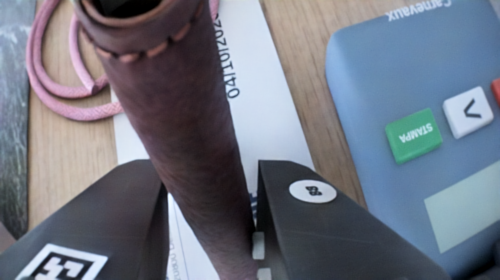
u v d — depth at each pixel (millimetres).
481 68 181
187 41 53
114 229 88
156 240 100
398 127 171
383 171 170
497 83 173
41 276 70
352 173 206
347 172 206
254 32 243
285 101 223
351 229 92
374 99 182
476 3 197
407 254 82
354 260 81
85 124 237
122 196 103
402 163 168
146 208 98
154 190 107
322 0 251
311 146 214
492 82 174
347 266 79
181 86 58
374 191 174
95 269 74
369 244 86
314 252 83
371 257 82
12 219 216
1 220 216
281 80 229
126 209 97
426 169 166
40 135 238
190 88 59
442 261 150
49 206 219
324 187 112
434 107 176
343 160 209
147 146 72
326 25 243
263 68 233
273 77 230
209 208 90
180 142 68
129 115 65
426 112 172
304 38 241
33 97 251
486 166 162
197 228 101
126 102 61
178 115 62
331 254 83
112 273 74
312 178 118
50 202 220
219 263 124
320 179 117
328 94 225
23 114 244
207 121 68
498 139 166
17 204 219
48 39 269
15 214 217
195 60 57
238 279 138
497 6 234
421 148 166
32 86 254
